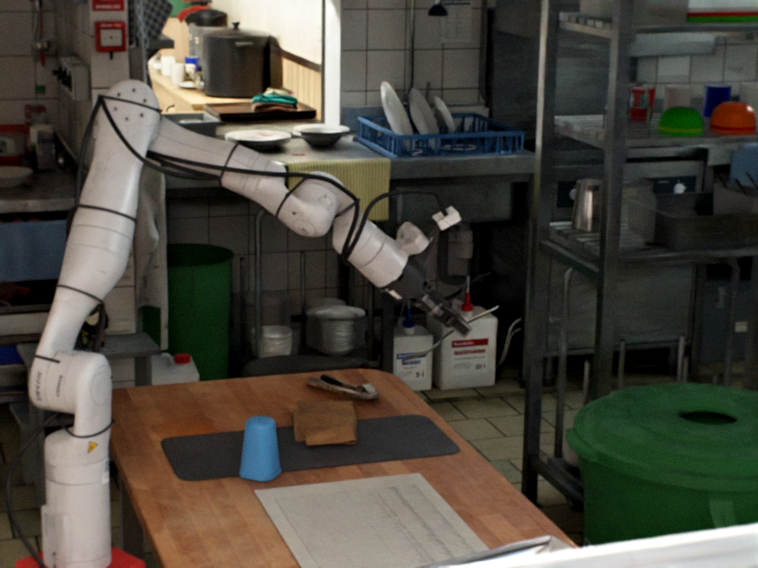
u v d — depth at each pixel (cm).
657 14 424.7
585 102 621.8
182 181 515.4
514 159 551.7
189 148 232.3
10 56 555.5
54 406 217.4
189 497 251.9
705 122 435.8
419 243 235.2
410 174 540.6
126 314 489.9
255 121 624.1
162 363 514.4
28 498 469.2
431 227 239.4
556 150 621.6
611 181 398.7
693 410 336.5
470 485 259.1
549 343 577.3
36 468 458.3
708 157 576.7
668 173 575.0
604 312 407.9
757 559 67.6
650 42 557.6
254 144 563.1
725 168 585.6
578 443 324.2
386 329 557.1
